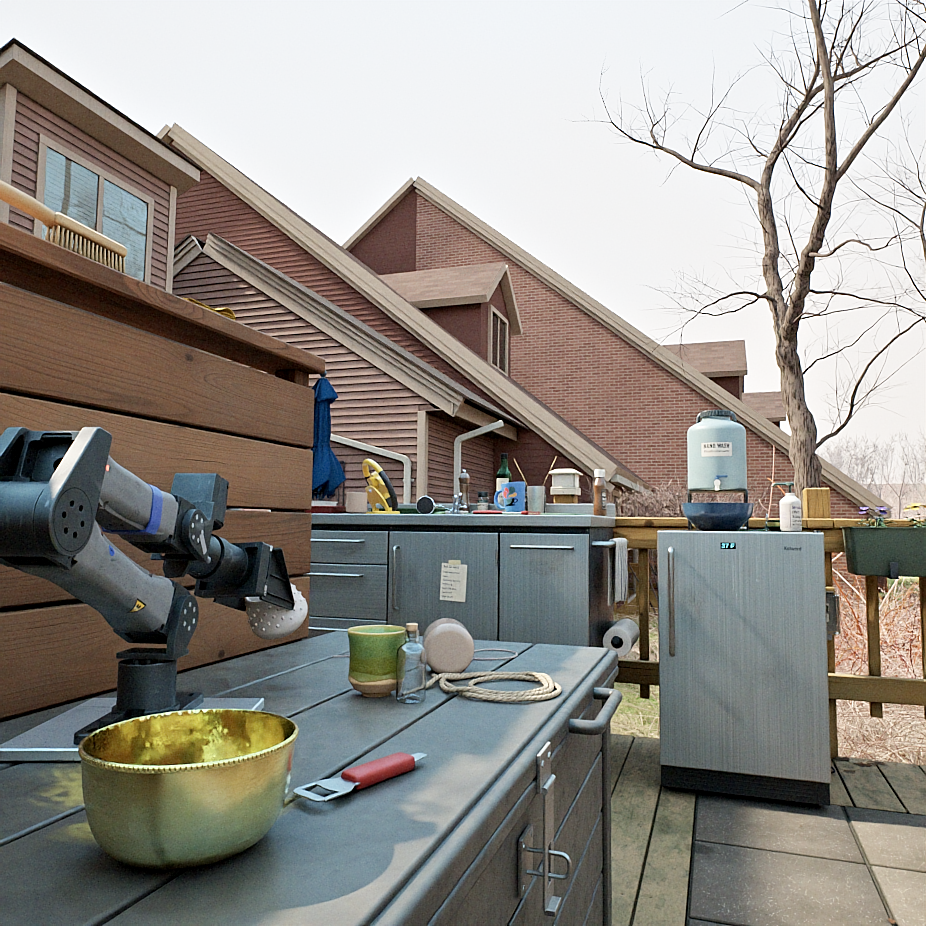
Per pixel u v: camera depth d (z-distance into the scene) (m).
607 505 3.054
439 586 2.632
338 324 9.582
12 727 0.840
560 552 2.502
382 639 0.989
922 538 2.526
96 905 0.454
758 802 2.334
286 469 1.607
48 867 0.503
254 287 10.120
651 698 5.206
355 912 0.449
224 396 1.409
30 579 1.004
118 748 0.573
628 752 2.844
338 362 9.601
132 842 0.478
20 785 0.657
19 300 0.996
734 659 2.329
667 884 1.791
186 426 1.412
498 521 2.571
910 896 1.746
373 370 9.422
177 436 1.284
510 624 2.538
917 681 2.688
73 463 0.626
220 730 0.619
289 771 0.545
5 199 1.012
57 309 1.054
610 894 1.373
